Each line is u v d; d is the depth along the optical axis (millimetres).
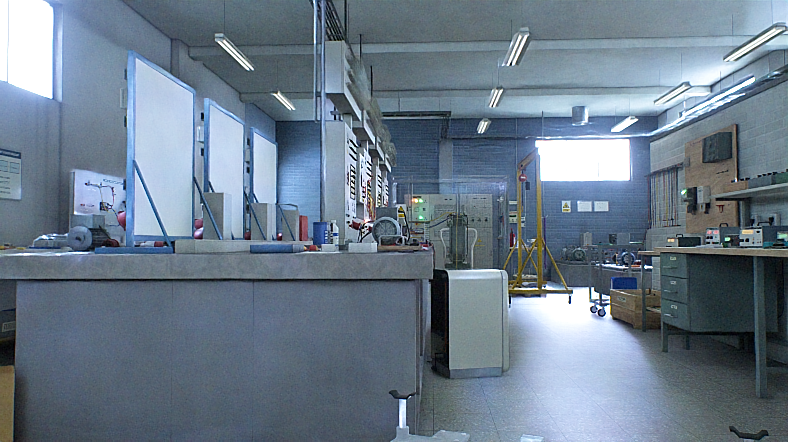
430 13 7800
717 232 4731
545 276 14170
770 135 4684
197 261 2389
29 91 5679
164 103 2766
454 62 9918
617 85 11411
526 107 13236
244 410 2382
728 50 8911
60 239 5170
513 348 5168
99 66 6873
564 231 14181
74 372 2420
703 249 4128
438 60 9807
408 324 2361
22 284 2442
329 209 5452
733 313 4457
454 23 8158
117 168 7251
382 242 2940
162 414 2397
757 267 3536
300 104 12889
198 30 8406
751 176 4962
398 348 2360
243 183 3915
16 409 2427
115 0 7230
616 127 12664
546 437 2809
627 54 9533
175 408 2395
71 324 2427
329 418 2364
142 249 2448
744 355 4837
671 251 4677
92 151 6721
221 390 2389
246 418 2380
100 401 2411
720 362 4556
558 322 6842
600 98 12435
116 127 7233
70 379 2420
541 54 9056
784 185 3977
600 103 12882
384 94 11745
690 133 6120
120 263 2404
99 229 2912
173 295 2410
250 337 2390
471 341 4040
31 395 2426
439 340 4410
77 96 6443
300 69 10295
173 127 2860
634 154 14157
